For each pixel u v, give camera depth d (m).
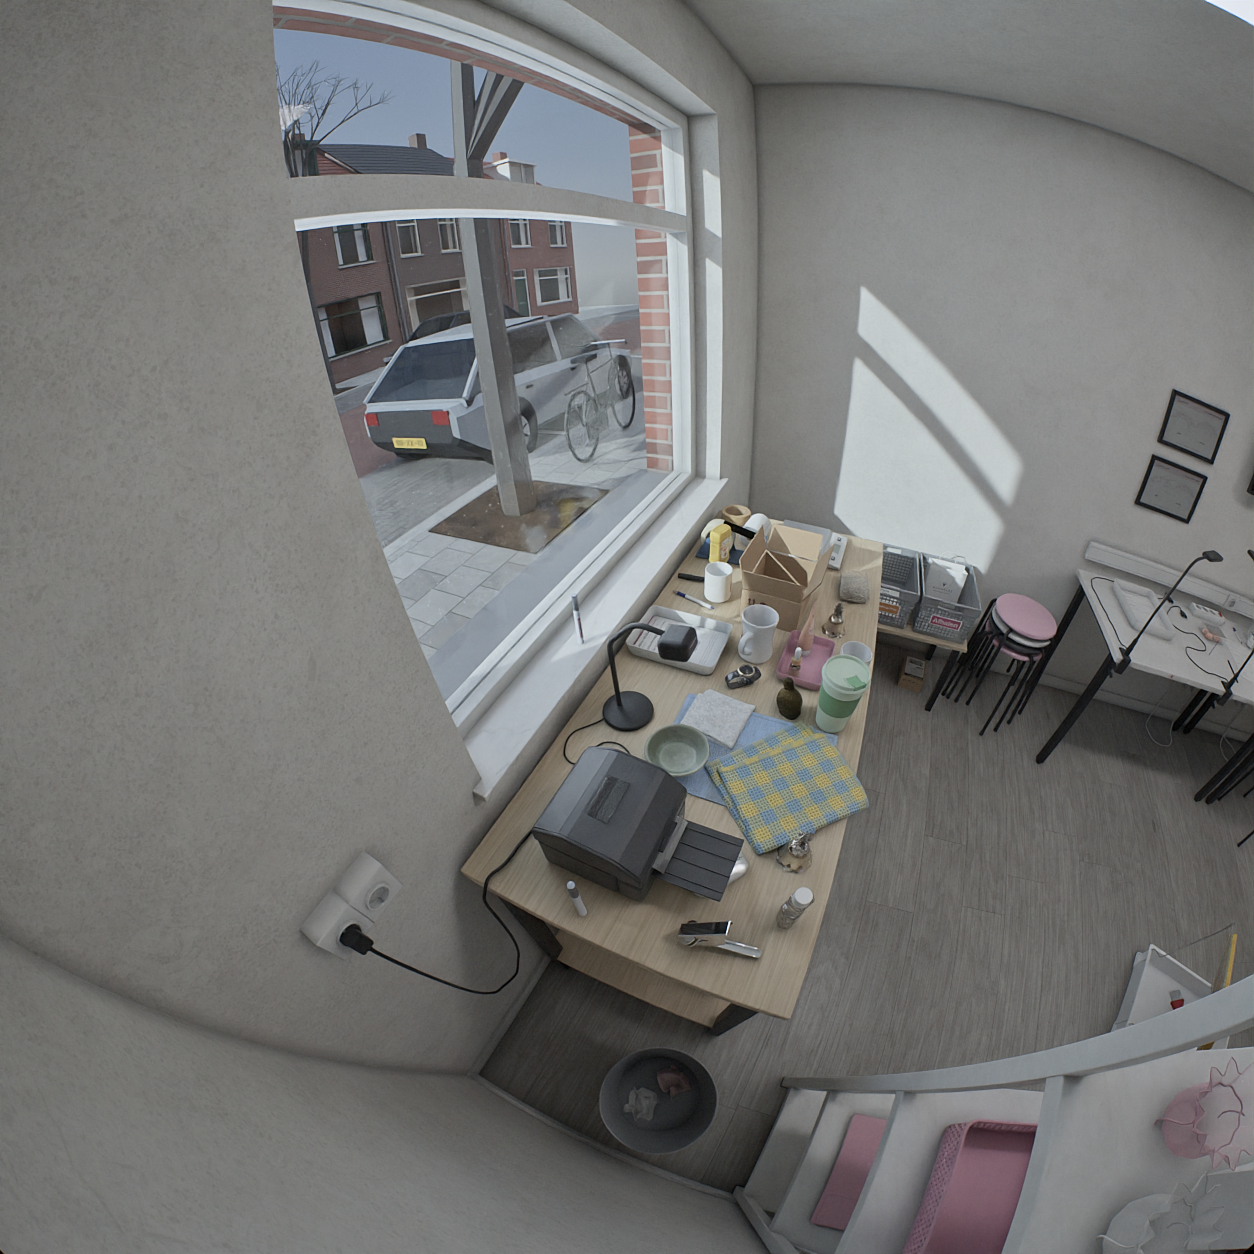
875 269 1.484
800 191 1.412
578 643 1.127
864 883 1.499
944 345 1.532
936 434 1.760
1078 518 1.597
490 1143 0.582
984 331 1.415
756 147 1.357
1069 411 1.394
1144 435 1.243
